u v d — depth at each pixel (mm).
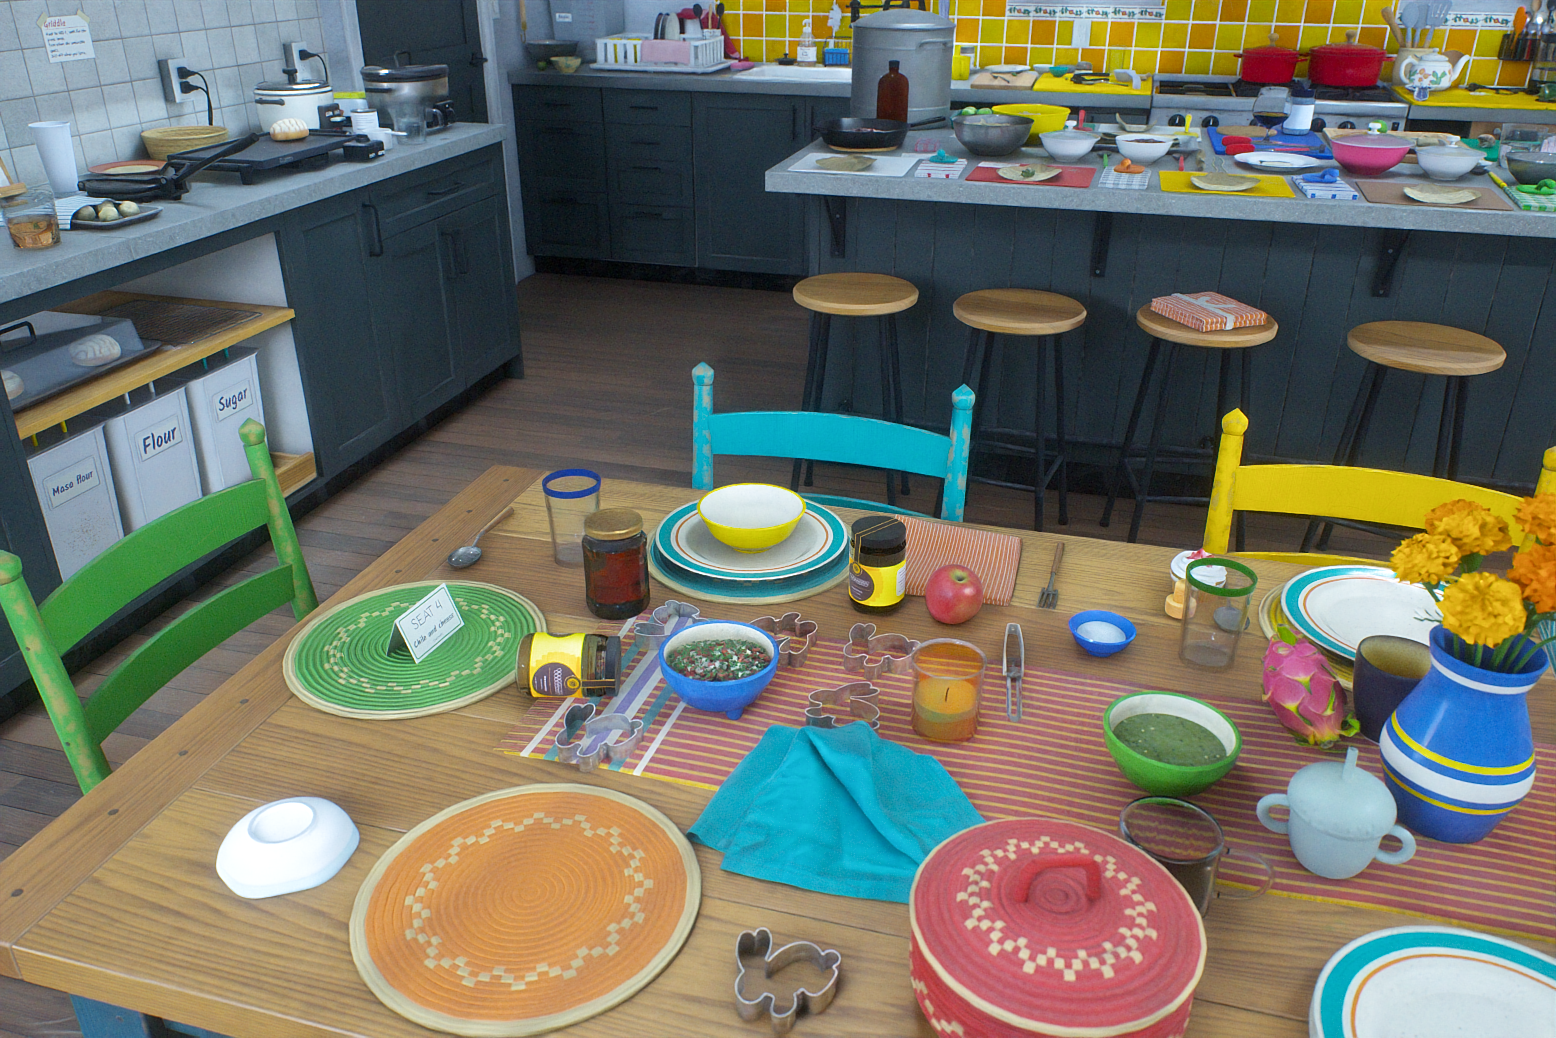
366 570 1562
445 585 1515
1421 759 1070
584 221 5539
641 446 3865
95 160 3244
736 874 1064
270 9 3819
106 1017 1076
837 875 1060
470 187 3926
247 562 3155
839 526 1624
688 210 5372
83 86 3178
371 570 1562
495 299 4176
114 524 2783
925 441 1746
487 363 4163
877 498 3520
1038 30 5281
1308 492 1638
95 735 1351
